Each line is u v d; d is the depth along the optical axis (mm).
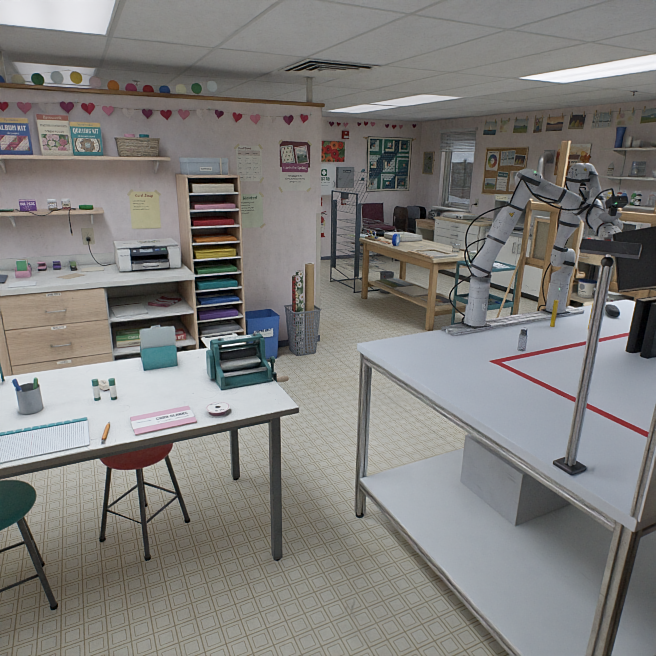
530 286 6409
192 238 3928
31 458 1630
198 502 2612
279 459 2085
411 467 2528
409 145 8967
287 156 4293
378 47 3087
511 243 6606
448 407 1740
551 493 2181
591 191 2424
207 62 3655
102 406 1975
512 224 2259
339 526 2455
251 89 5065
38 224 3651
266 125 4147
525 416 1639
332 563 2230
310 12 2369
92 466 2902
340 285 7134
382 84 4608
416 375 1940
